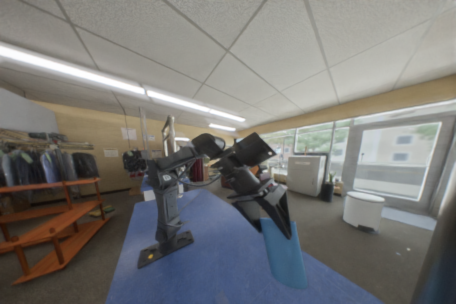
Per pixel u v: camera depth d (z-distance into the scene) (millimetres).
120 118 2700
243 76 1412
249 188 188
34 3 716
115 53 1074
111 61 1166
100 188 2616
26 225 1517
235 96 1904
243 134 4651
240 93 1809
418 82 1569
